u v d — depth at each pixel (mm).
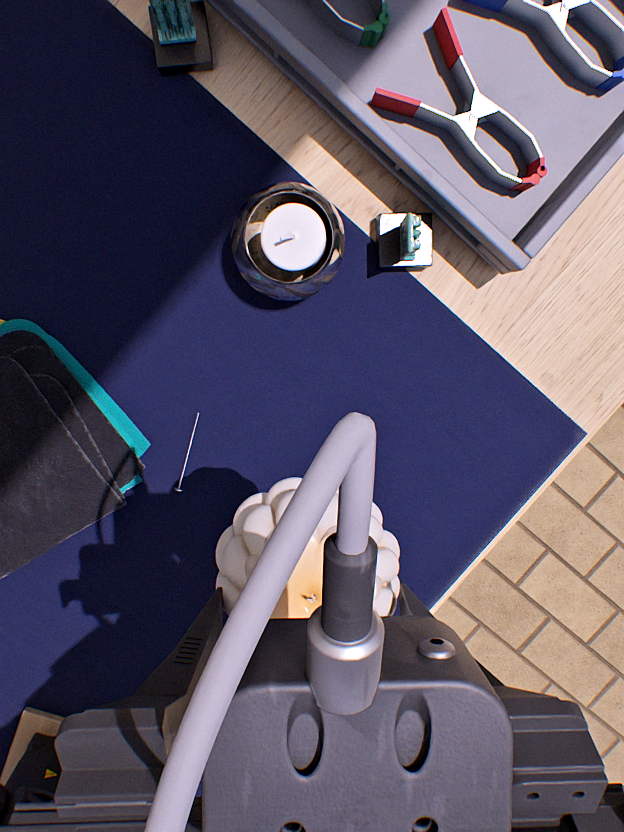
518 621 1274
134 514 479
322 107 431
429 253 449
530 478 493
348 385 474
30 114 433
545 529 1247
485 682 98
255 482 481
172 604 492
